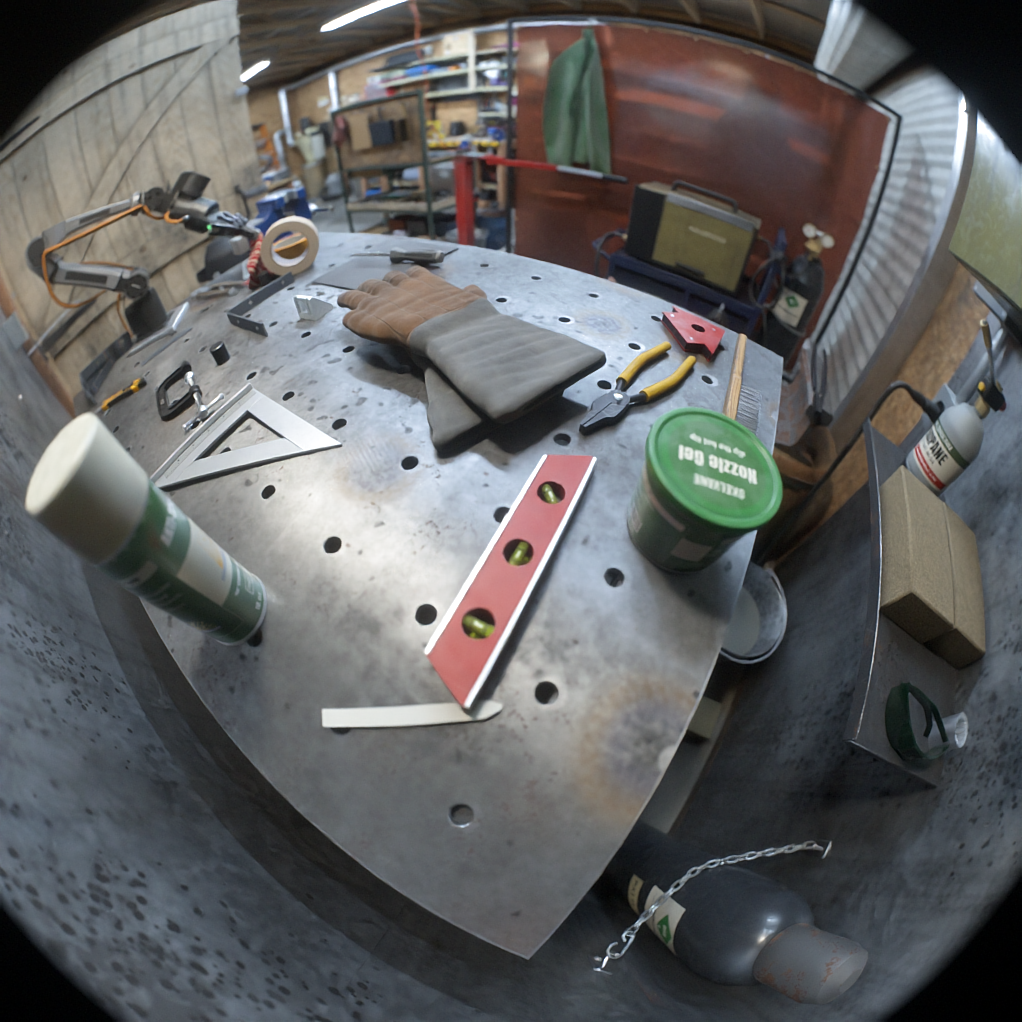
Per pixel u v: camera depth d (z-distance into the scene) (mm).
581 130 1116
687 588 285
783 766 581
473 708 239
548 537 289
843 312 1183
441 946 230
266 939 121
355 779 214
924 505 325
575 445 360
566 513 299
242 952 94
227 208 895
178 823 173
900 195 521
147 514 153
